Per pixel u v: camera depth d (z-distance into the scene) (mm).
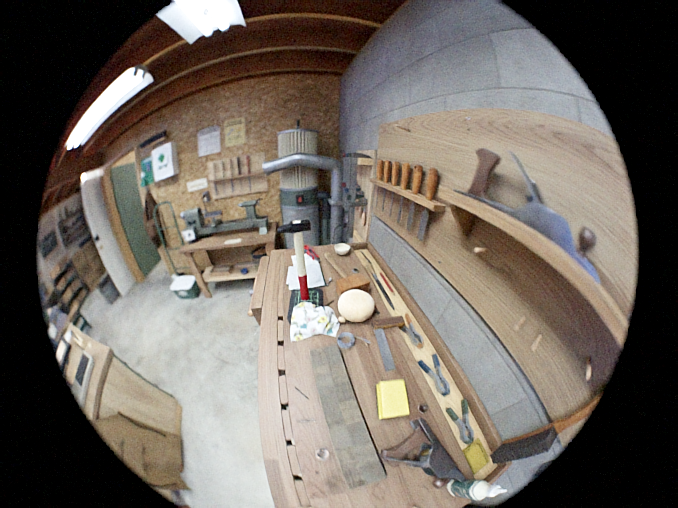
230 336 1289
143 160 921
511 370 205
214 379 897
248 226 1502
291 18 340
